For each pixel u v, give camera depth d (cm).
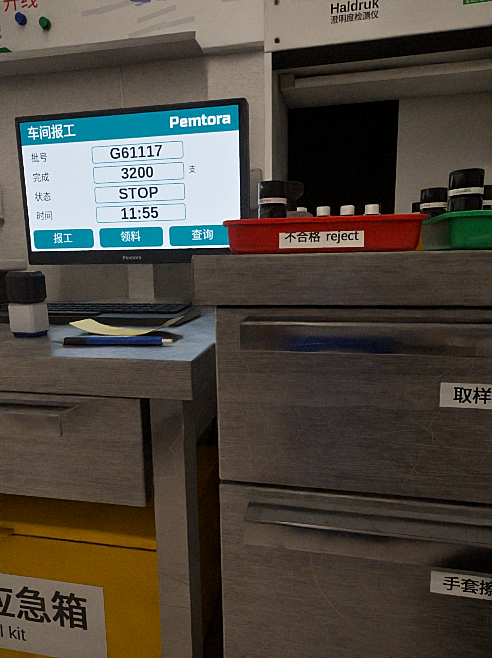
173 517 45.6
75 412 45.0
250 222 35.7
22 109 103.6
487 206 48.9
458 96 81.0
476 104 80.6
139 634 65.6
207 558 80.1
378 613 37.7
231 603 40.5
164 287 103.6
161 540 46.3
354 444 35.8
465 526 33.7
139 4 93.5
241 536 39.2
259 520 34.9
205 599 79.2
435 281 30.7
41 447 46.5
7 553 68.2
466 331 29.5
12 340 52.9
